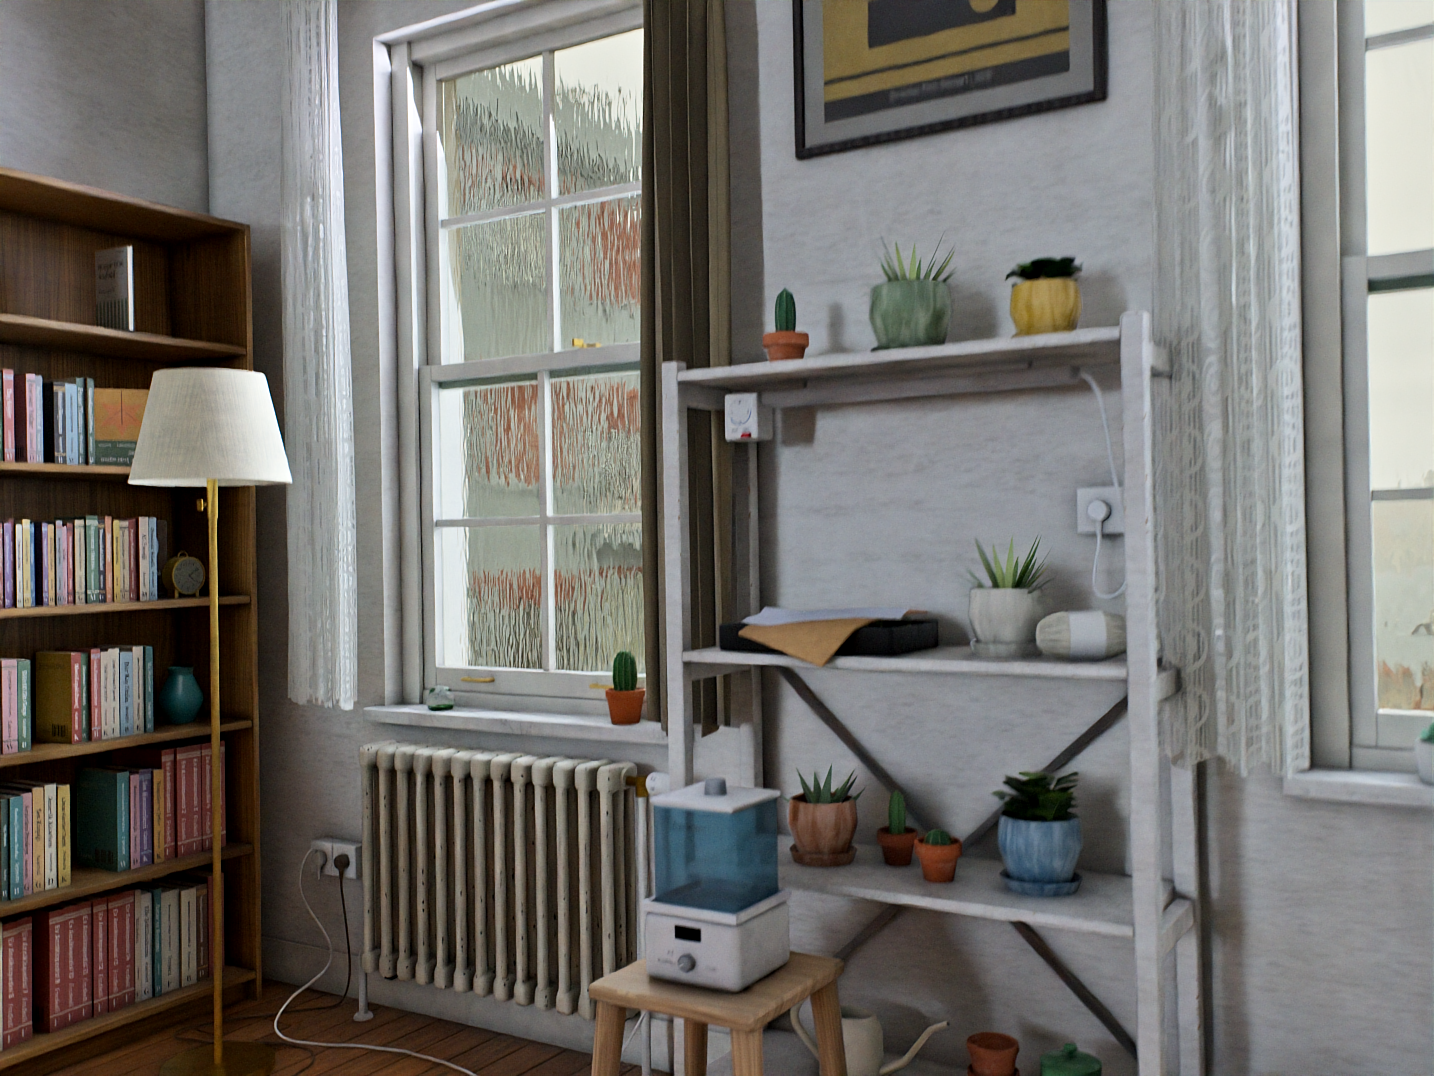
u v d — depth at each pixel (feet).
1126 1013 7.766
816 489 8.831
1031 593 7.378
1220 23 7.104
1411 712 7.262
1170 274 7.247
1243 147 7.040
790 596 8.939
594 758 9.823
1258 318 6.985
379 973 10.983
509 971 9.823
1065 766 7.948
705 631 8.804
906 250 8.482
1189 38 7.187
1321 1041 7.219
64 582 9.987
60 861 9.917
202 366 11.491
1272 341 7.330
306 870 11.476
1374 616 7.349
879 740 8.594
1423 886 6.957
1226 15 7.457
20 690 9.679
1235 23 7.022
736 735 9.169
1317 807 7.220
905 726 8.497
